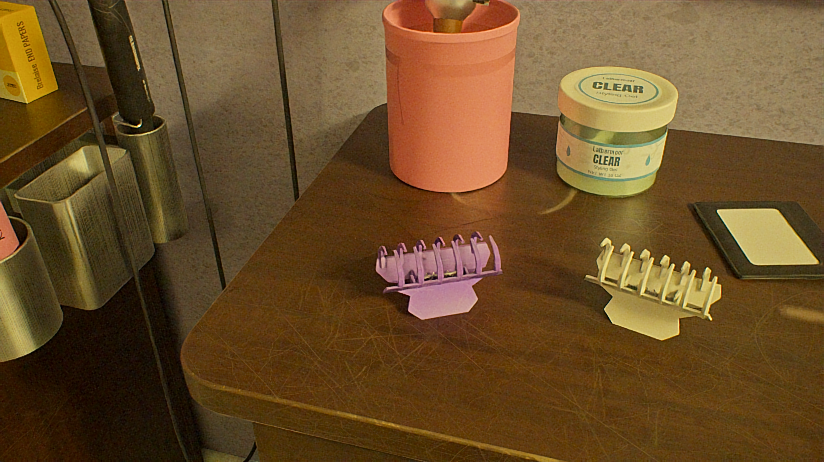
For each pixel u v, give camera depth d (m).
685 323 0.476
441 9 0.583
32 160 0.716
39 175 0.694
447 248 0.499
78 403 0.891
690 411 0.413
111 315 0.929
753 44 0.659
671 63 0.689
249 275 0.525
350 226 0.578
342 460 0.496
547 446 0.394
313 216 0.591
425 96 0.573
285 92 0.716
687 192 0.616
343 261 0.538
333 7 0.756
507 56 0.574
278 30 0.682
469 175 0.611
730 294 0.501
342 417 0.415
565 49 0.710
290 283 0.517
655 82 0.610
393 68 0.584
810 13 0.632
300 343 0.464
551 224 0.577
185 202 0.967
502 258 0.539
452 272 0.490
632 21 0.678
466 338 0.467
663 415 0.411
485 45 0.551
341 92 0.808
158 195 0.810
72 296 0.716
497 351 0.456
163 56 0.850
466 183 0.614
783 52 0.655
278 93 0.832
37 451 0.834
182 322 1.105
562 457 0.387
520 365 0.446
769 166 0.653
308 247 0.554
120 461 0.995
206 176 0.931
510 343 0.462
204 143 0.903
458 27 0.595
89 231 0.691
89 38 0.866
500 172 0.634
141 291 0.762
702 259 0.535
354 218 0.588
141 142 0.771
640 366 0.444
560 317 0.483
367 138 0.708
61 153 0.795
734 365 0.443
